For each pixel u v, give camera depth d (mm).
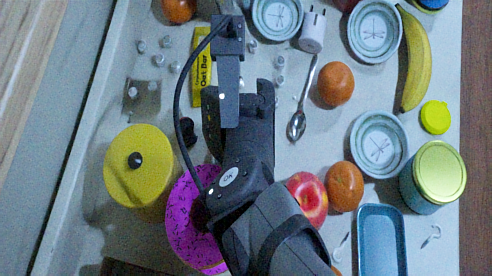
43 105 587
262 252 358
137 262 680
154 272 674
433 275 683
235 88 539
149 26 805
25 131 559
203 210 673
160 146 608
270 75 780
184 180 576
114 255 683
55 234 605
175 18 775
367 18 795
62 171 661
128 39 736
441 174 640
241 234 381
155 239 691
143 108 756
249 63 786
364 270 676
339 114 760
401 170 700
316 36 756
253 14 790
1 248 551
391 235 694
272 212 381
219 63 526
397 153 723
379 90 775
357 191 664
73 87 655
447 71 789
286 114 758
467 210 1616
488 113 1731
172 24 807
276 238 355
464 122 1718
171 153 606
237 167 462
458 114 765
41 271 591
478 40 1828
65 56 622
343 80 721
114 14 709
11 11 197
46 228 607
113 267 650
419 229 704
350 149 721
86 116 656
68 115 653
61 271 631
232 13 758
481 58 1803
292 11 810
